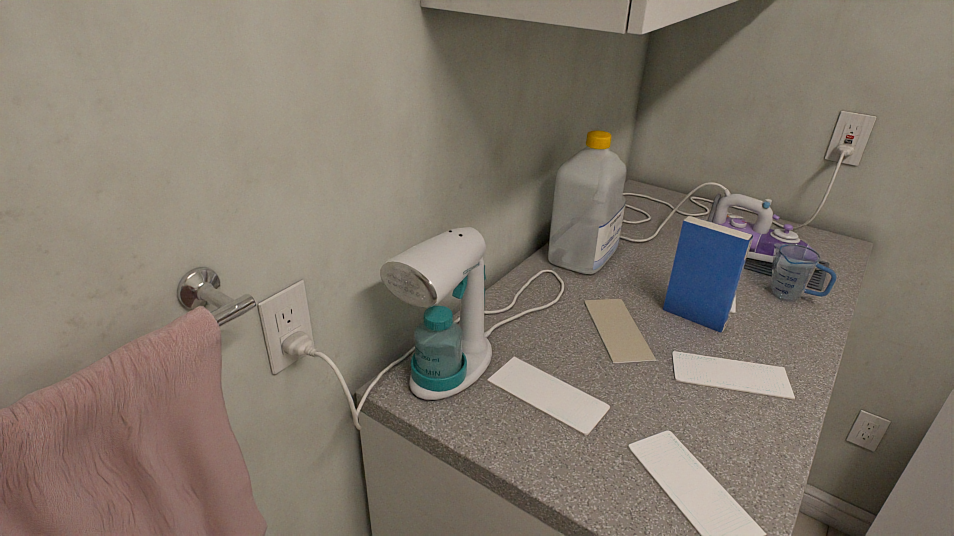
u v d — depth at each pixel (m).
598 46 1.260
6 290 0.489
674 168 1.586
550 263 1.252
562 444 0.829
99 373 0.500
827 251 1.325
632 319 1.082
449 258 0.789
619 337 1.035
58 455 0.486
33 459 0.465
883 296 1.416
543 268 1.234
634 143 1.623
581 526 0.723
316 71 0.676
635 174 1.660
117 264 0.559
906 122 1.248
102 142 0.513
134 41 0.509
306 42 0.653
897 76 1.224
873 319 1.451
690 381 0.942
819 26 1.267
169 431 0.573
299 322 0.778
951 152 1.225
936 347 1.395
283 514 0.888
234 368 0.718
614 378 0.949
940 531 1.266
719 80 1.428
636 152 1.631
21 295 0.500
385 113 0.791
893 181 1.306
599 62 1.290
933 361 1.412
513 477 0.779
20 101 0.456
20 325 0.507
